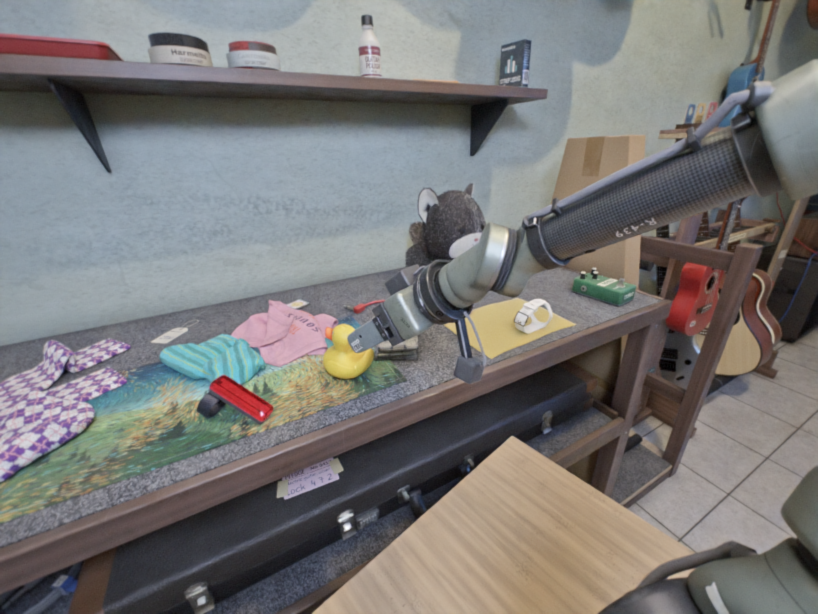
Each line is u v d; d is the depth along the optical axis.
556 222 0.259
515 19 0.941
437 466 0.689
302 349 0.600
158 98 0.654
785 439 1.409
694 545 1.049
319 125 0.802
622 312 0.719
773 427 1.469
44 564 0.323
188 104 0.678
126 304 0.742
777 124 0.159
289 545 0.571
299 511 0.579
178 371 0.565
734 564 0.151
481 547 0.428
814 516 0.126
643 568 0.402
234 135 0.731
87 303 0.710
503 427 0.753
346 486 0.620
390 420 0.474
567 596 0.379
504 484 0.508
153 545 0.534
